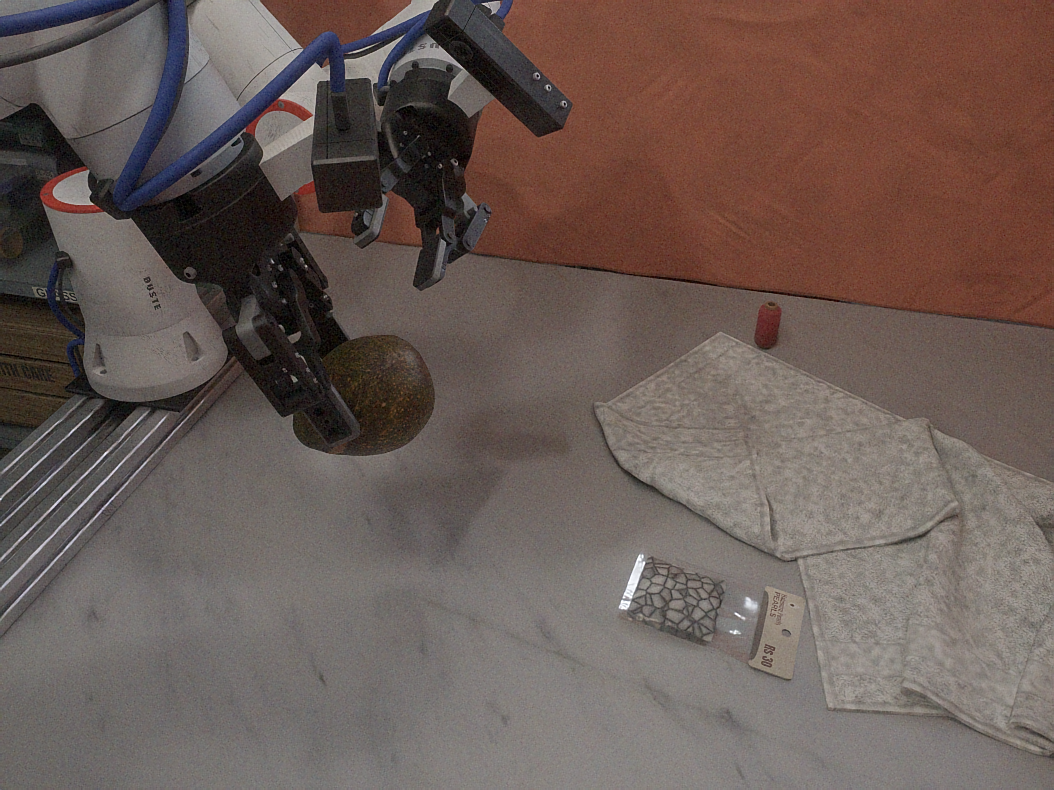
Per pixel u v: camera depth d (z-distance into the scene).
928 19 0.979
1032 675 0.705
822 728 0.689
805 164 1.106
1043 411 1.007
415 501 0.890
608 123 1.144
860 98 1.044
